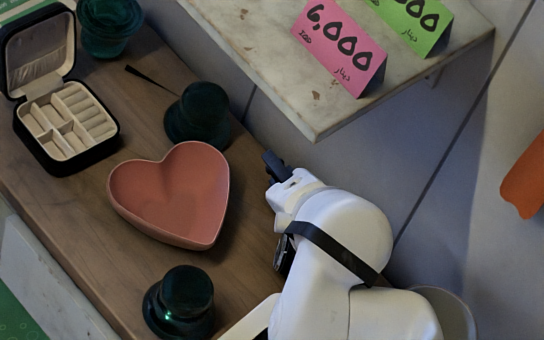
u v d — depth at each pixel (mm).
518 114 1392
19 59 1617
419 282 1634
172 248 1609
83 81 1714
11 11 1745
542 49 1328
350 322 1206
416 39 1310
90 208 1612
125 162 1601
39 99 1651
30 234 1623
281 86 1250
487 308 1562
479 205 1496
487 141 1443
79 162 1623
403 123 1530
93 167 1645
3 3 1749
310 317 1202
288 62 1268
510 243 1486
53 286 1613
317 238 1198
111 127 1652
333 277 1207
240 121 1759
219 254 1619
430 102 1482
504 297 1532
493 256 1516
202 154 1649
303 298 1204
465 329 1527
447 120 1475
